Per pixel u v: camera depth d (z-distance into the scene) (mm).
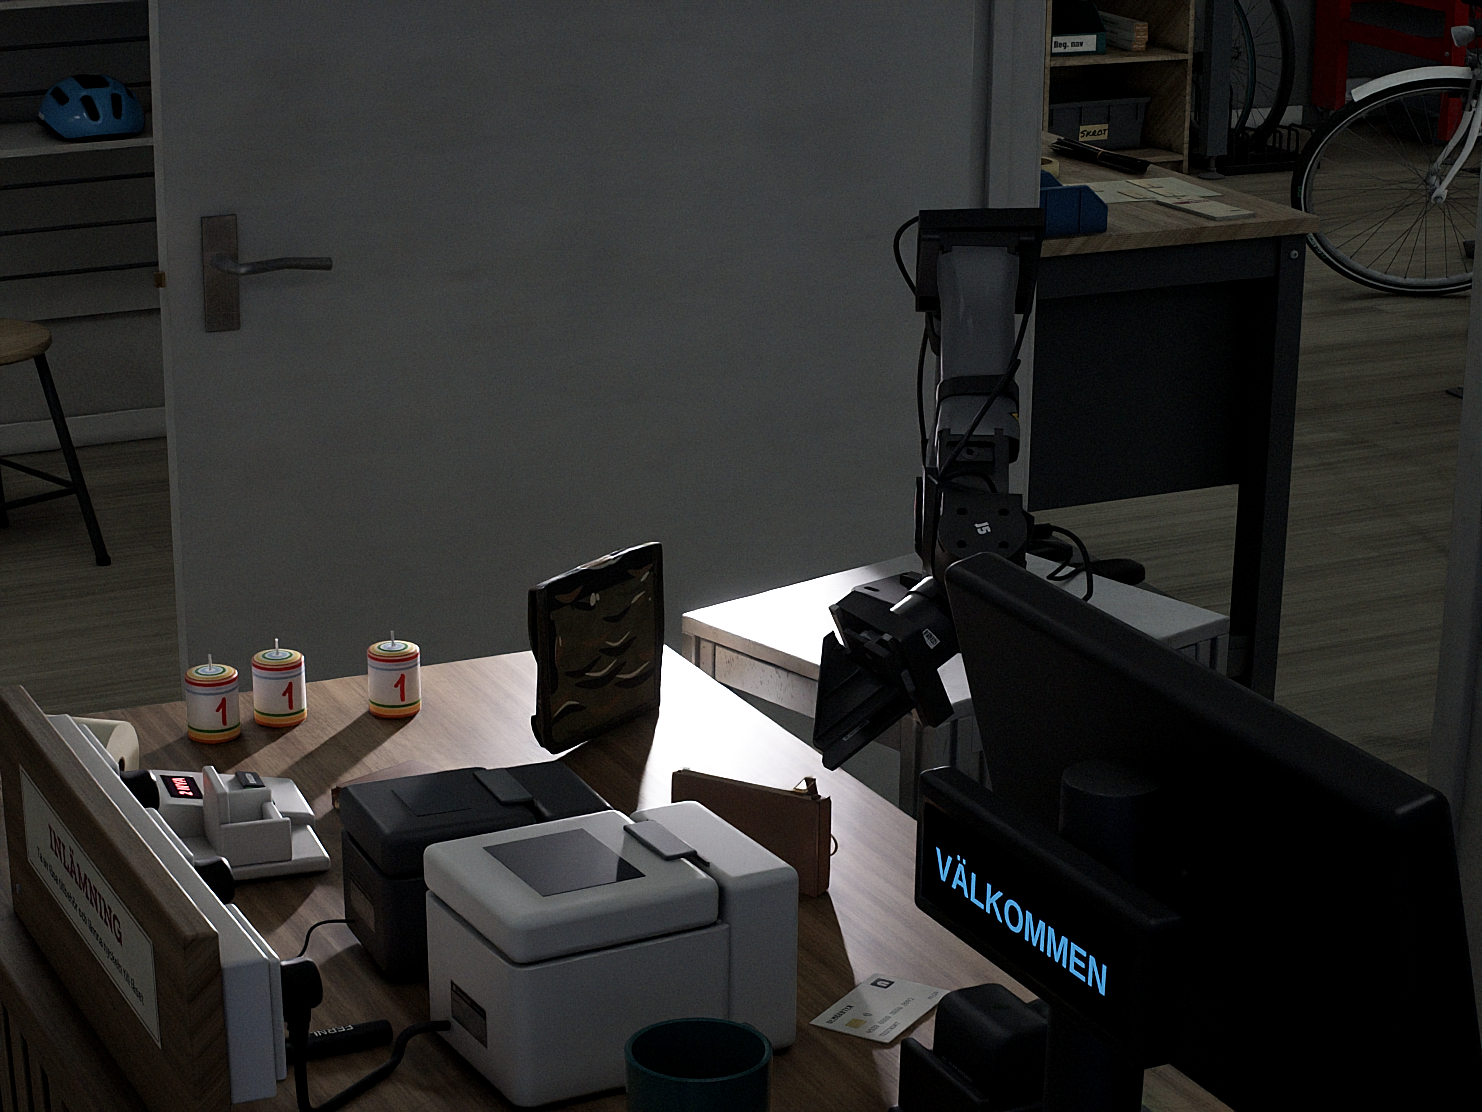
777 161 3906
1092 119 9208
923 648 2174
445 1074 1866
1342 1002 1274
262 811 2181
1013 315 2325
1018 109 4085
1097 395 4540
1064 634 1382
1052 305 4457
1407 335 7366
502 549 3913
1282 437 4613
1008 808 1361
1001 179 4093
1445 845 1192
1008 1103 1741
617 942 1808
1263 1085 1376
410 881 1960
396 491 3825
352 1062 1880
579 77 3754
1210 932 1347
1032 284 2312
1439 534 5846
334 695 2491
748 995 1864
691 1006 1846
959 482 2253
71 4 5677
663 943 1822
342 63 3619
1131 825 1320
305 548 3797
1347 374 7000
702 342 3942
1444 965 1213
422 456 3825
